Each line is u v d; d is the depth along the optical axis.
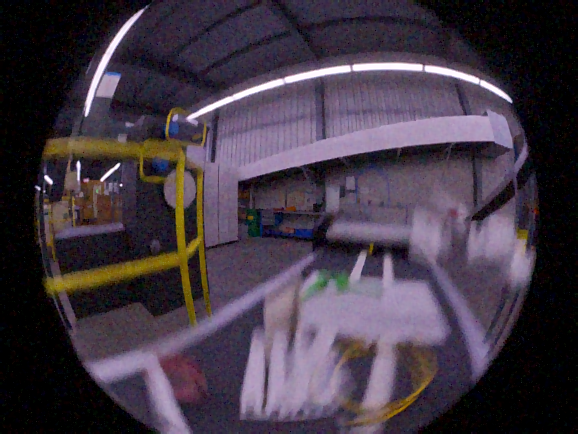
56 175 0.750
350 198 5.539
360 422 0.142
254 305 0.550
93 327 0.957
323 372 0.122
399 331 0.375
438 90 3.727
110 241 1.514
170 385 0.187
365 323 0.436
